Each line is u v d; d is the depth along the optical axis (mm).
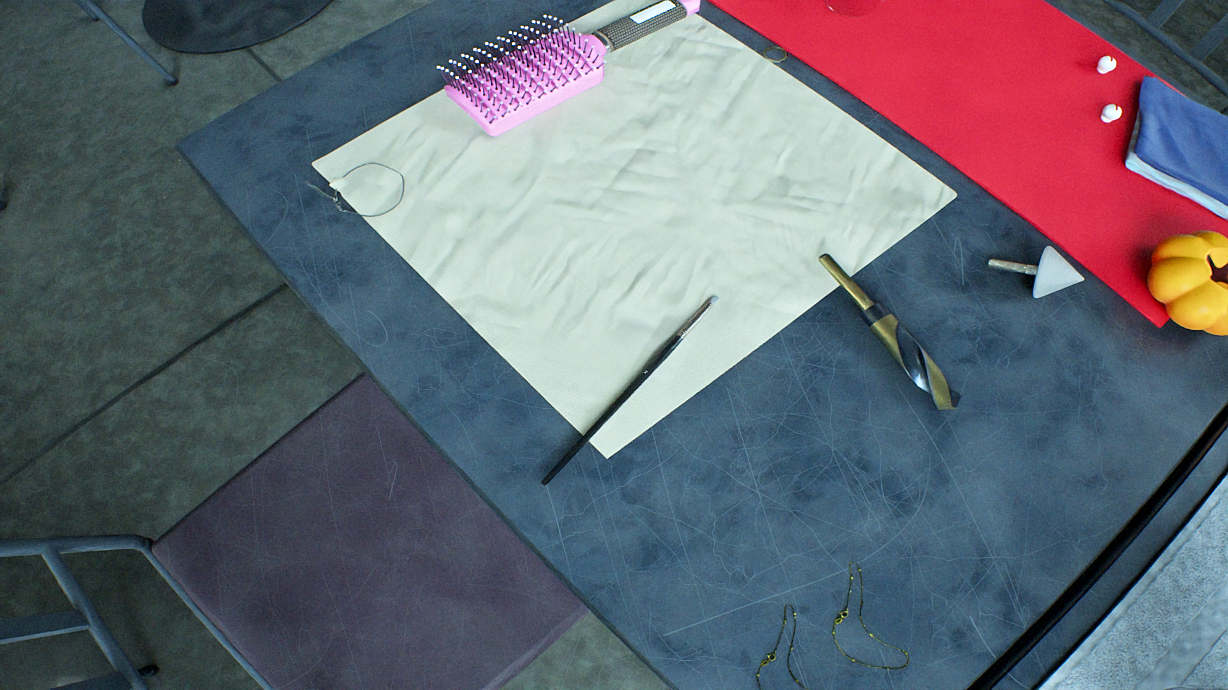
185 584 709
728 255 538
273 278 1359
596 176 566
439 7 646
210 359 1295
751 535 461
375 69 616
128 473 1210
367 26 1621
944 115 589
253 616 696
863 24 631
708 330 515
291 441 769
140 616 1112
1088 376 501
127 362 1293
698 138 581
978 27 633
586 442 478
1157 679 413
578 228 548
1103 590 441
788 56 618
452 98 579
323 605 702
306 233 550
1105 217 550
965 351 509
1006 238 546
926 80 604
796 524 463
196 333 1316
